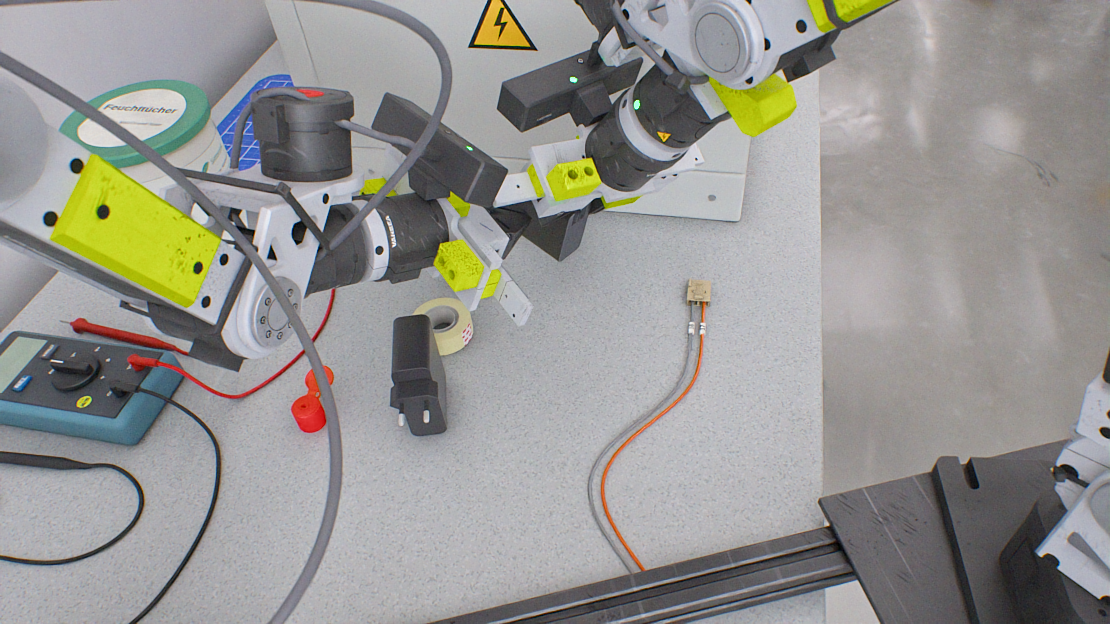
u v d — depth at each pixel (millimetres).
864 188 2183
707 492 580
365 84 767
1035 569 434
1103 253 1936
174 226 360
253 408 670
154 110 662
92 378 656
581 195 556
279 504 602
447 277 542
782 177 834
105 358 673
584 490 589
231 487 616
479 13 684
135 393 646
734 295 719
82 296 789
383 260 533
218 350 429
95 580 569
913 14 2848
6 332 760
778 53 391
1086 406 344
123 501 615
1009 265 1933
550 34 683
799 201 804
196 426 661
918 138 2324
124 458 644
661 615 494
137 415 642
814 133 885
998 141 2284
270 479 618
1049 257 1941
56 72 826
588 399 649
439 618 530
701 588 499
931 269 1944
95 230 321
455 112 767
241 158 936
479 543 566
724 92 463
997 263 1941
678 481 589
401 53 732
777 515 563
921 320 1831
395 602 540
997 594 466
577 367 674
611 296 730
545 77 559
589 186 542
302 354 707
